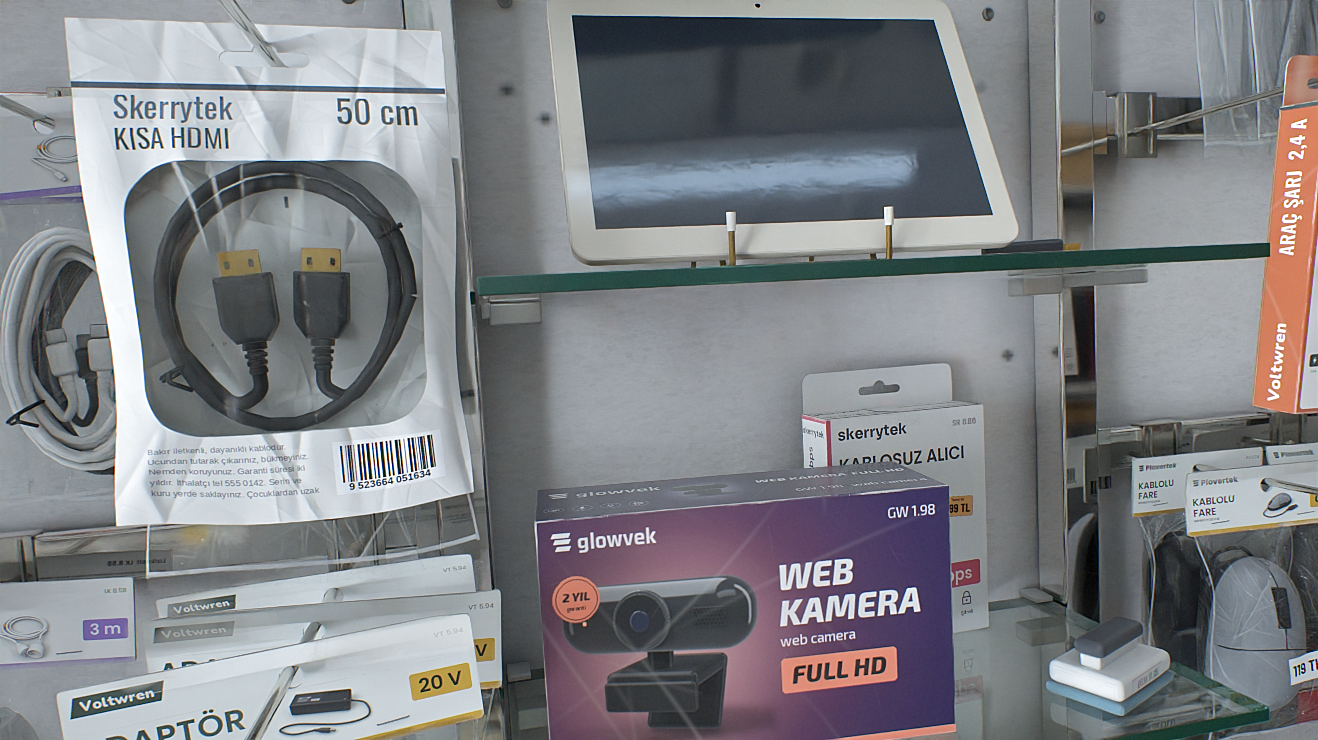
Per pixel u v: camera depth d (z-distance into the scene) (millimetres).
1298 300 437
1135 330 610
